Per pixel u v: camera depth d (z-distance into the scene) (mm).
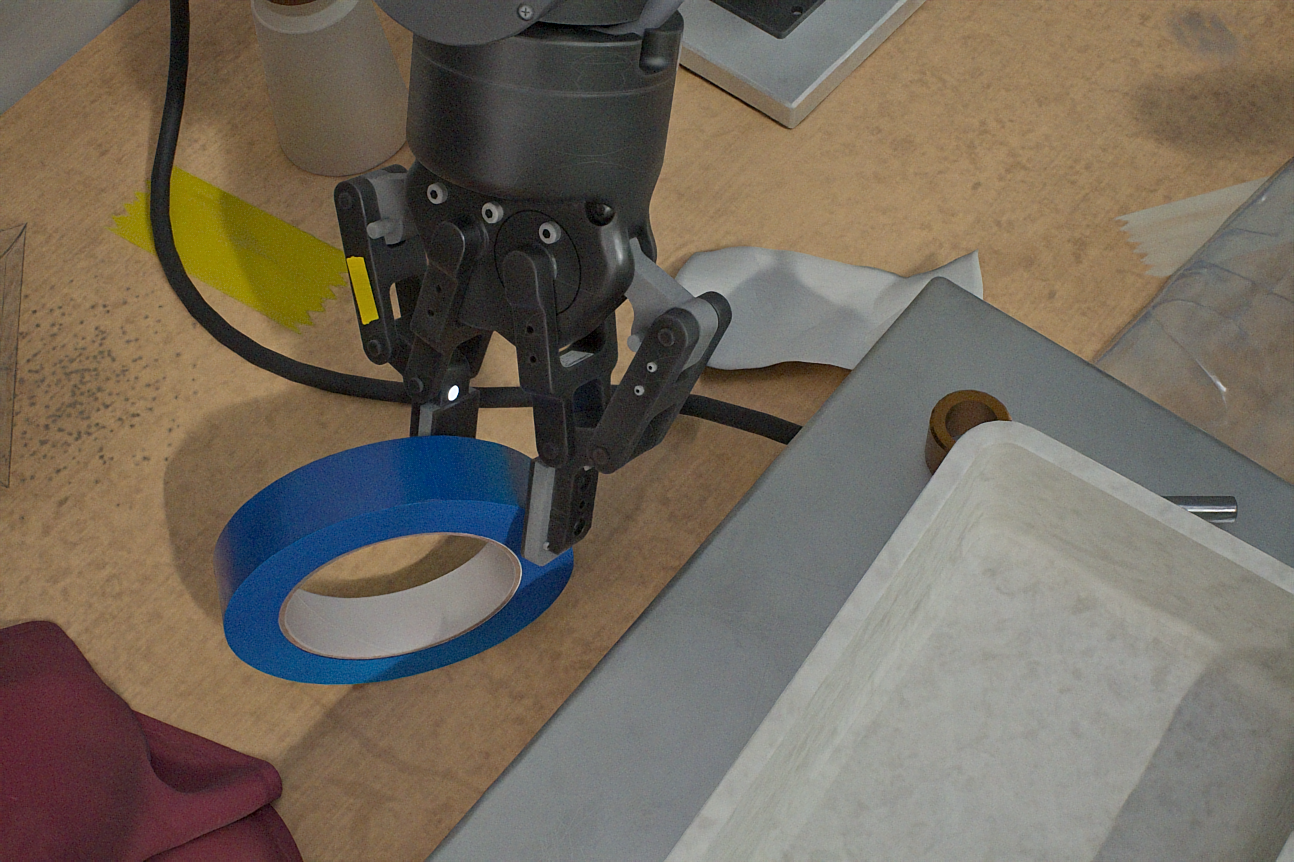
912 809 452
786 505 507
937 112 720
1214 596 453
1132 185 691
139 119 754
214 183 730
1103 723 460
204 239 713
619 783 466
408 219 518
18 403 677
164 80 766
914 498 505
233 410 667
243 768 577
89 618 622
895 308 640
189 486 650
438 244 489
